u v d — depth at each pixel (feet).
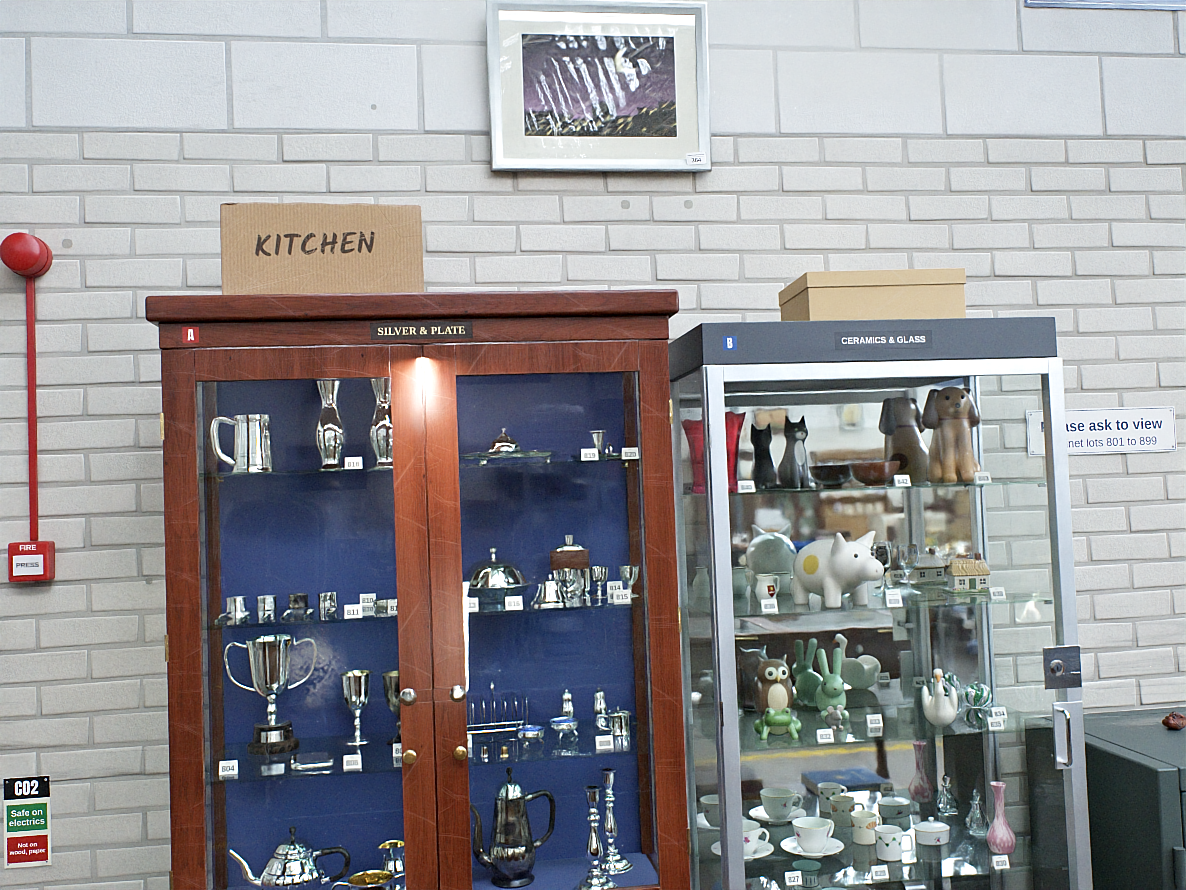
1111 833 7.939
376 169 8.700
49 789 8.125
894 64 9.343
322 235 7.289
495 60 8.733
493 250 8.789
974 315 9.329
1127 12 9.666
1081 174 9.527
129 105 8.464
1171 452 9.513
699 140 8.975
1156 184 9.624
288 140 8.613
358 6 8.746
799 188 9.168
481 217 8.795
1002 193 9.428
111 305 8.371
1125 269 9.538
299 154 8.618
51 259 8.300
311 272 7.267
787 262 9.129
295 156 8.613
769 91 9.175
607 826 8.122
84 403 8.316
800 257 9.147
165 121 8.495
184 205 8.490
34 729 8.144
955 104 9.397
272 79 8.621
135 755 8.228
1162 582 9.438
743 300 9.054
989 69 9.456
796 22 9.241
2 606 8.155
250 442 7.673
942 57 9.407
